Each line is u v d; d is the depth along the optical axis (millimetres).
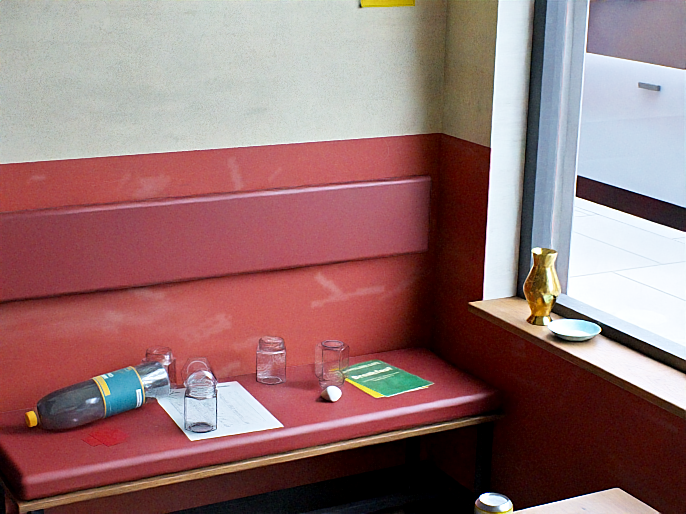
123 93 2910
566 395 2978
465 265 3292
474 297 3271
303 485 3390
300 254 3176
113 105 2906
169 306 3088
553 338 2967
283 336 3254
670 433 2682
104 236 2928
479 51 3143
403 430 3004
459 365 3365
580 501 2557
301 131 3141
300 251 3174
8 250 2832
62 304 2961
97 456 2694
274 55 3060
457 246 3316
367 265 3320
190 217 3015
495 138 3142
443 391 3095
